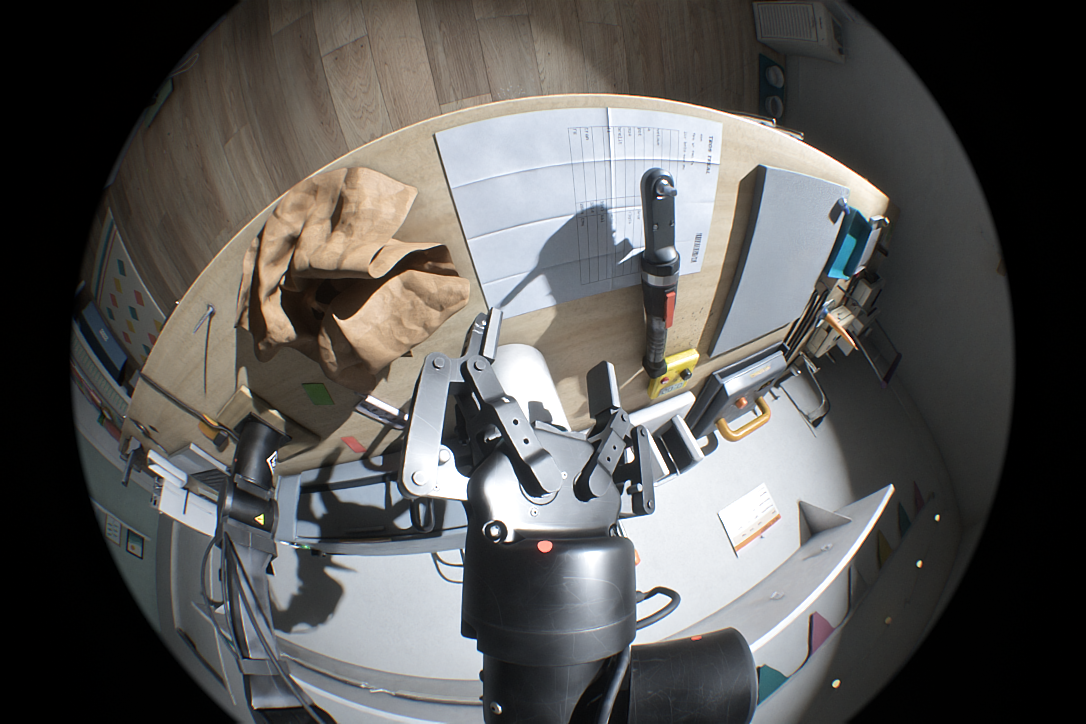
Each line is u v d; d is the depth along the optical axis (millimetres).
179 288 445
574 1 321
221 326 134
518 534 86
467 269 200
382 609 433
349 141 556
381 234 120
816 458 517
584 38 461
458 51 438
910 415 396
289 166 501
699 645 51
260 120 293
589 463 125
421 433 88
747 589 366
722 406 461
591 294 251
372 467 345
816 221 219
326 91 369
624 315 285
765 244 236
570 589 64
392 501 308
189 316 103
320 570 485
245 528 135
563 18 385
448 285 165
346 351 151
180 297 473
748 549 432
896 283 459
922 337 344
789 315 383
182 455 185
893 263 444
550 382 258
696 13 293
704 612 365
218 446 218
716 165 168
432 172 138
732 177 178
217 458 253
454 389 119
